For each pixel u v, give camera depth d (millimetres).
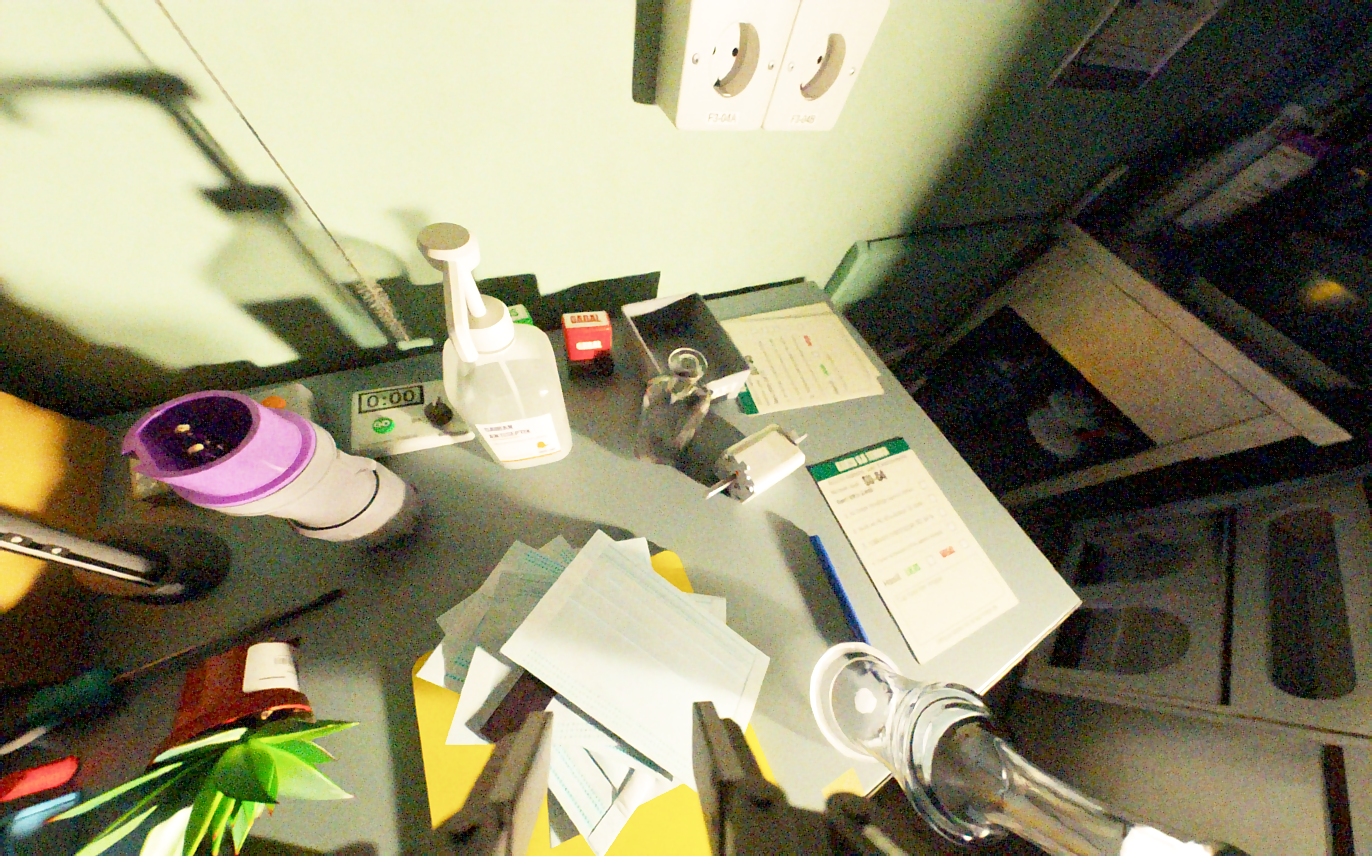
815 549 352
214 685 202
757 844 66
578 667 229
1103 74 448
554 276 380
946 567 375
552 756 218
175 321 274
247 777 175
